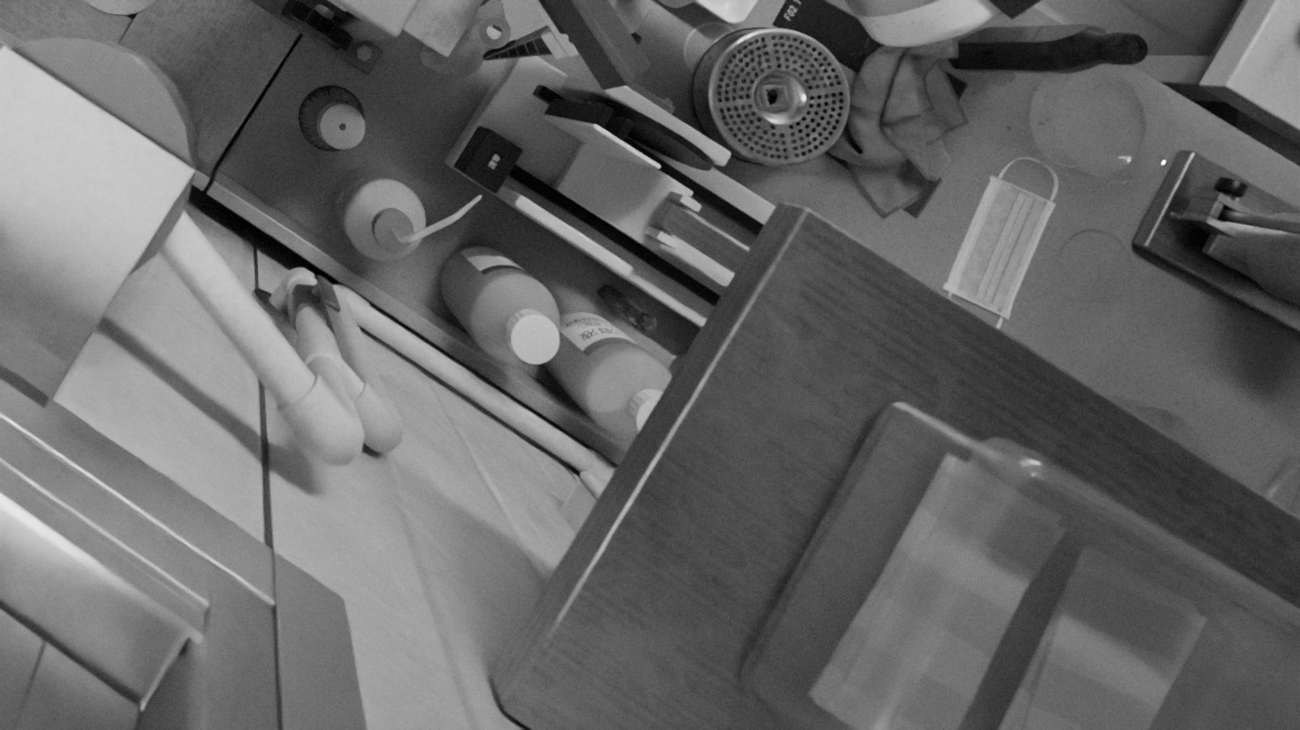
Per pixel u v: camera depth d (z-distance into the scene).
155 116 0.368
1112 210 0.865
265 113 0.894
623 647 0.312
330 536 0.363
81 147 0.364
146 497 0.300
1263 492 0.844
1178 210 0.850
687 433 0.316
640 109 0.737
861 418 0.315
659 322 0.869
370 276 0.840
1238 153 0.865
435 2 0.694
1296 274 0.788
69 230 0.362
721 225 0.830
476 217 0.881
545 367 0.870
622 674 0.311
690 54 0.886
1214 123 0.868
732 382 0.317
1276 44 0.919
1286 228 0.766
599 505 0.329
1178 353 0.854
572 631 0.313
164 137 0.367
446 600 0.373
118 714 0.256
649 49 0.888
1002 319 0.860
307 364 0.463
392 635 0.319
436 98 0.890
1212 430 0.849
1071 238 0.864
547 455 0.753
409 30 0.693
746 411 0.316
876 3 0.638
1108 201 0.865
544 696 0.312
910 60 0.852
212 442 0.379
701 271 0.828
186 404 0.400
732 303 0.327
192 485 0.334
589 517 0.330
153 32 0.903
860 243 0.319
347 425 0.372
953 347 0.316
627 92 0.738
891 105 0.852
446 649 0.335
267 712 0.238
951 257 0.866
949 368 0.315
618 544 0.314
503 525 0.510
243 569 0.295
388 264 0.880
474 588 0.402
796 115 0.844
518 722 0.316
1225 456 0.847
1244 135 0.866
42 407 0.314
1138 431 0.312
